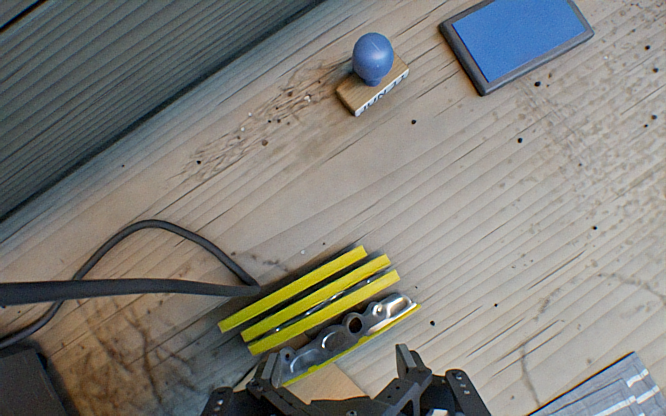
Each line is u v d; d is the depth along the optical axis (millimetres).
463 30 308
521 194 303
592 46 310
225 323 287
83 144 318
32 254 333
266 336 288
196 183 327
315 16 333
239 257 317
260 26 320
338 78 325
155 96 320
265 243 316
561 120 306
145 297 320
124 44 252
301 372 279
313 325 282
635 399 276
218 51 317
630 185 297
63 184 337
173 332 315
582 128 304
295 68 330
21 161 290
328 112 323
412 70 321
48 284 118
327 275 287
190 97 335
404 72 303
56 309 319
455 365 294
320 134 322
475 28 308
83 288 131
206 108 333
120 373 315
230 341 311
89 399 315
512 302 295
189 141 331
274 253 315
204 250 320
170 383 311
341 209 314
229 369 308
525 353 291
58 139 294
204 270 318
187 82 329
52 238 333
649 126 300
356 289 289
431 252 305
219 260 318
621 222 294
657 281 288
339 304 283
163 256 323
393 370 298
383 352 300
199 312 315
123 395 313
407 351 236
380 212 311
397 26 326
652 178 296
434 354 296
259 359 307
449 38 312
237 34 312
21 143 273
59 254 331
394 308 287
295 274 312
